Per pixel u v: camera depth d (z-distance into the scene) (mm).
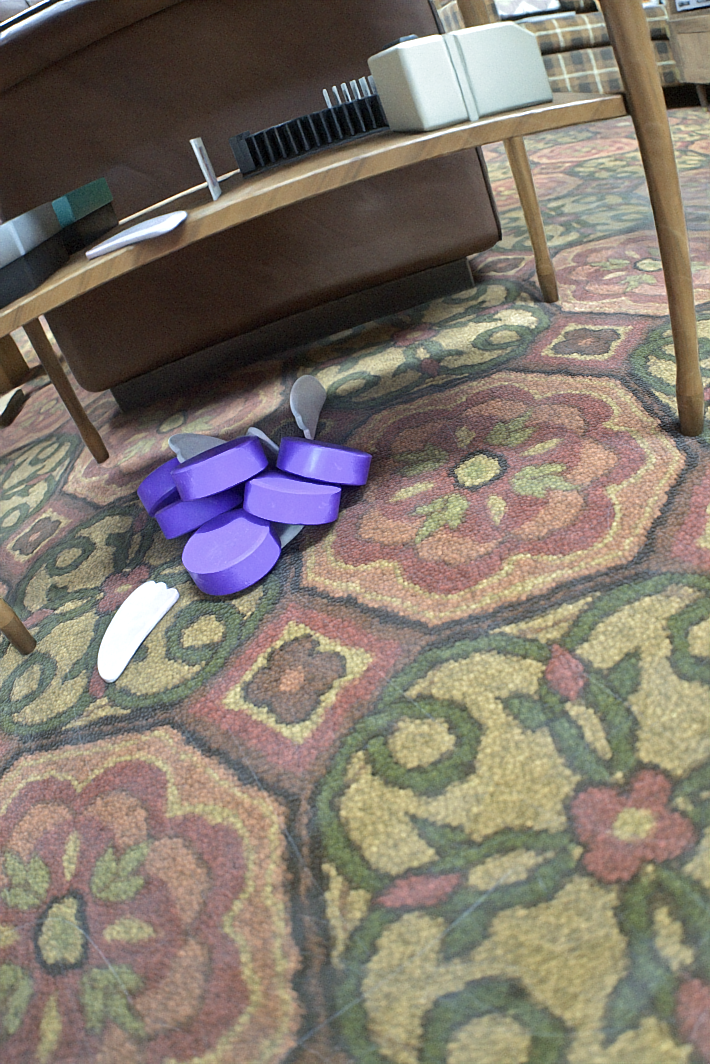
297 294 874
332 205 812
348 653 449
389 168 386
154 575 595
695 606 388
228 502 588
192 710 446
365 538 545
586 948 249
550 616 421
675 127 1728
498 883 292
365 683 424
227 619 515
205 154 446
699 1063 190
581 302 791
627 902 261
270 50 680
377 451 647
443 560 495
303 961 281
